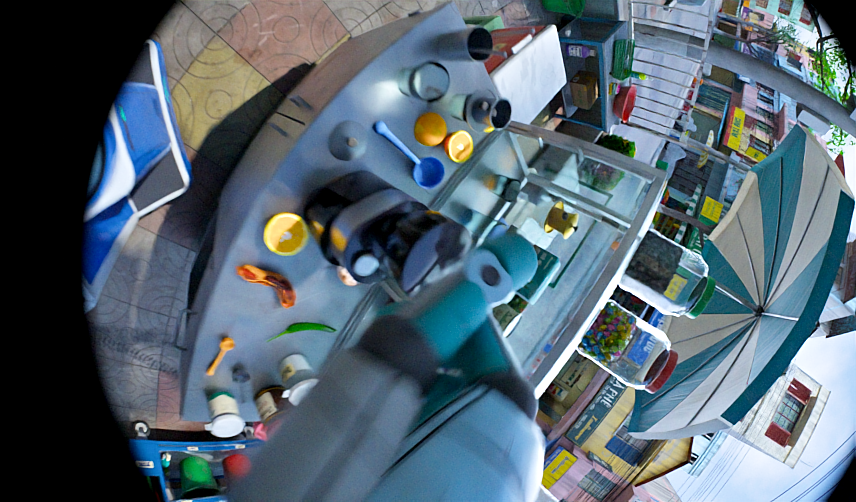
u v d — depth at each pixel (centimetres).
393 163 49.4
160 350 60.5
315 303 50.2
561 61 86.2
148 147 24.0
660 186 44.7
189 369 28.3
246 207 34.8
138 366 48.7
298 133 33.5
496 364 7.3
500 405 5.6
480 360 7.5
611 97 173.3
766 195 123.6
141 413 47.7
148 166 25.4
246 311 36.9
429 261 32.5
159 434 57.2
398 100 42.2
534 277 64.3
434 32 38.1
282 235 34.9
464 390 6.0
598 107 238.4
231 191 49.4
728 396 74.8
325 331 53.0
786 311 70.6
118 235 24.7
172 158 40.9
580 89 190.5
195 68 38.9
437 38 39.4
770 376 47.8
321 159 37.4
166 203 51.4
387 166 48.7
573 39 137.1
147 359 53.7
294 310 46.3
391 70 37.5
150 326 54.8
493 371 7.1
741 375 78.8
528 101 86.2
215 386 34.1
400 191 39.2
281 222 34.0
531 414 6.1
